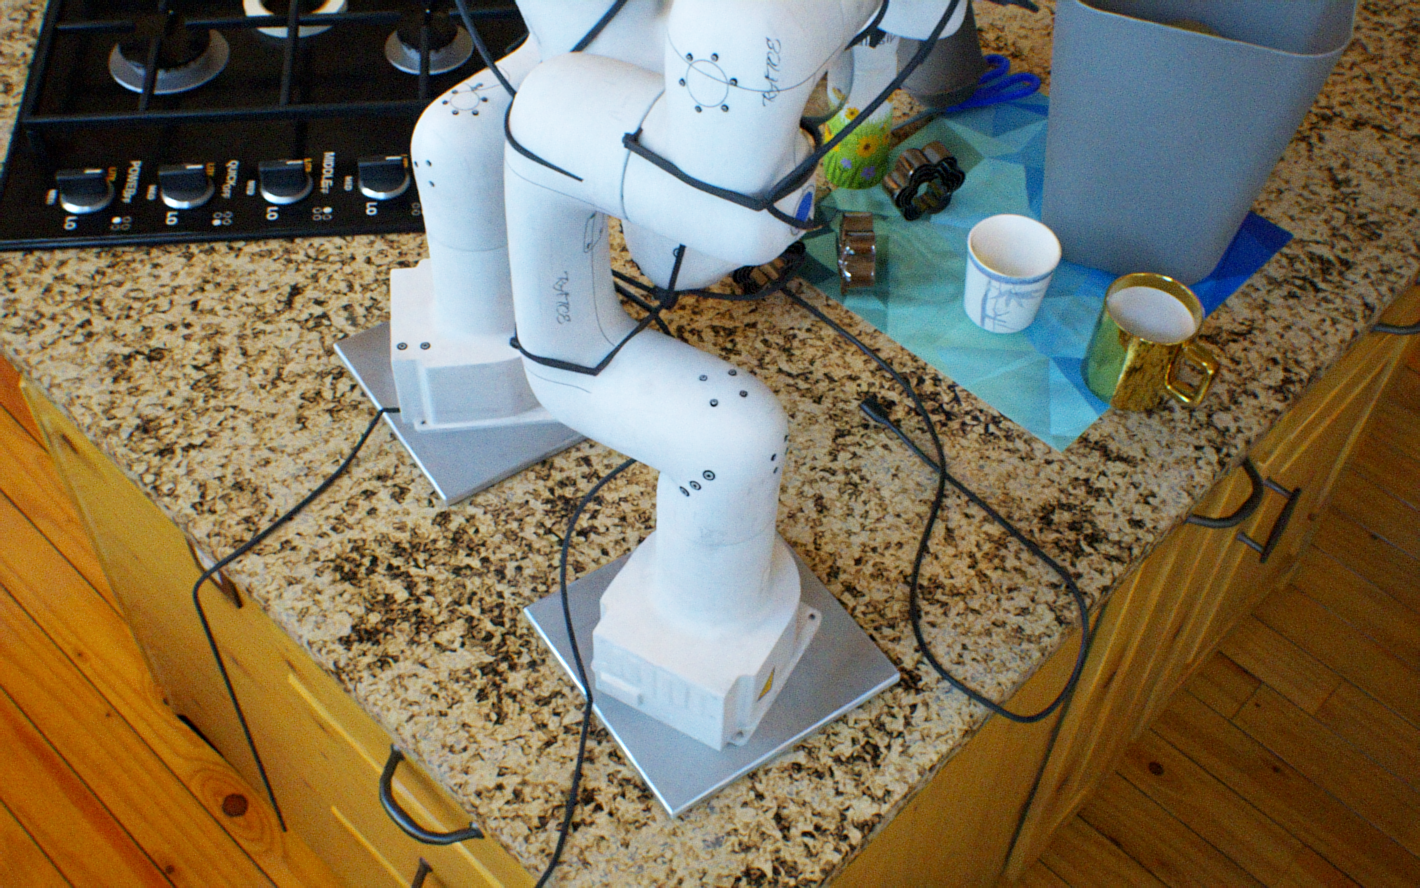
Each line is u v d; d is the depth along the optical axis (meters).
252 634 1.509
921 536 1.264
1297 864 2.083
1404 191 1.557
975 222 1.503
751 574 1.061
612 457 1.304
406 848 1.450
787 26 0.743
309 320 1.391
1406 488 2.501
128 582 1.817
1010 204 1.522
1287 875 2.073
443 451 1.288
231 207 1.468
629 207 0.835
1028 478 1.306
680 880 1.070
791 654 1.163
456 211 1.157
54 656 2.216
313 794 1.735
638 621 1.100
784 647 1.124
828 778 1.123
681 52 0.757
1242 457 1.356
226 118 1.493
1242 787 2.153
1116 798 2.135
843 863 1.094
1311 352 1.411
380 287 1.420
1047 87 1.642
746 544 1.030
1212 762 2.175
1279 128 1.258
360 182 1.487
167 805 2.078
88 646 2.228
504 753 1.126
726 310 1.417
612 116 0.821
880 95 0.778
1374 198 1.548
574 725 1.143
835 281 1.445
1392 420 2.593
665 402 0.964
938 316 1.421
